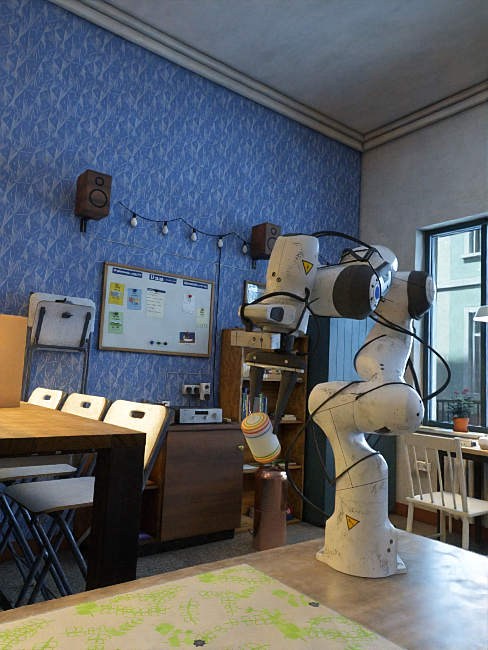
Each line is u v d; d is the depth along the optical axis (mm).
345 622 825
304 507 4076
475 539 3691
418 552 1188
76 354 3286
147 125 3688
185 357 3786
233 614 832
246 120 4265
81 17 3426
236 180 4168
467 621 858
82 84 3405
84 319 3195
